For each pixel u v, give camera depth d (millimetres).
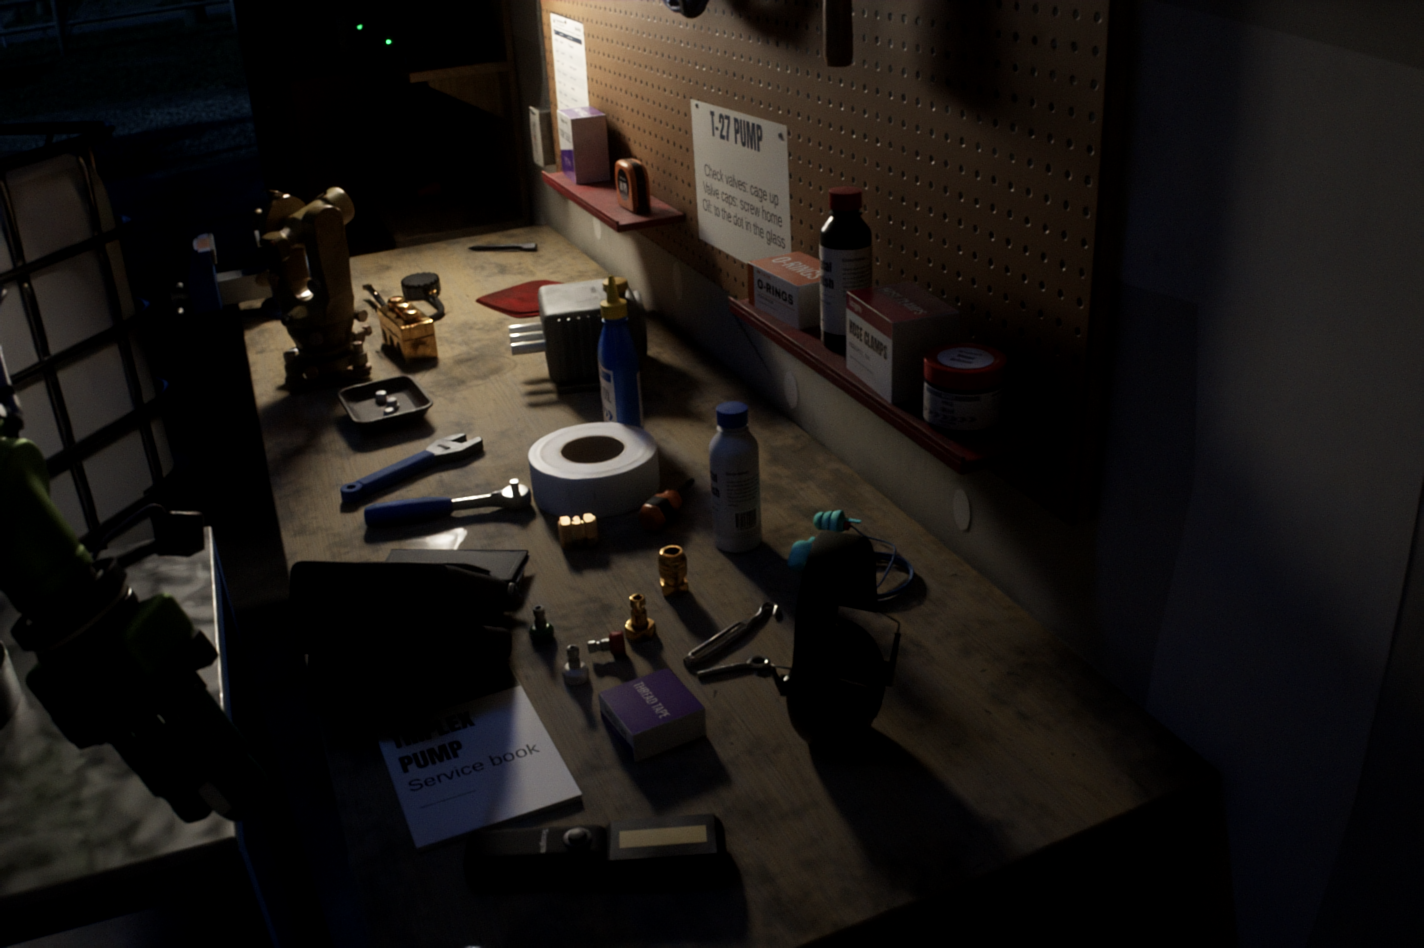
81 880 861
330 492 1495
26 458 604
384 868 907
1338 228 741
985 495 1218
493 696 1093
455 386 1792
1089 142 917
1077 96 917
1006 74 993
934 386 1040
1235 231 826
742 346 1736
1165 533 969
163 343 4802
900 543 1317
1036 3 935
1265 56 763
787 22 1337
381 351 1947
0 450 587
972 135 1060
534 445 1465
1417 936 787
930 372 1039
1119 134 908
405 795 974
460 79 2644
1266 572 868
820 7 1260
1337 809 841
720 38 1515
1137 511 998
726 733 1041
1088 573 1081
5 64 17644
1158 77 861
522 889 884
